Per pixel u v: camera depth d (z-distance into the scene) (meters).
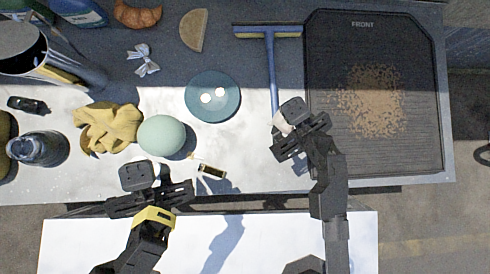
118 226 0.769
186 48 0.829
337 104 0.891
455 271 1.726
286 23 0.822
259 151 0.834
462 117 1.862
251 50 0.864
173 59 0.818
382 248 1.658
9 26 0.525
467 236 1.769
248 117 0.839
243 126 0.833
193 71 0.825
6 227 1.332
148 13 0.777
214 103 0.823
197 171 0.784
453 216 1.767
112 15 0.801
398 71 0.942
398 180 0.905
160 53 0.813
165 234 0.472
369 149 0.893
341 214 0.471
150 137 0.674
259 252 0.829
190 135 0.803
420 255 1.696
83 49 0.777
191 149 0.799
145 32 0.812
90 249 0.751
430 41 0.981
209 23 0.850
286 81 0.874
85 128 0.729
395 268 1.658
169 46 0.820
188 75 0.821
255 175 0.824
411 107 0.935
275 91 0.826
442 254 1.723
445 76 0.982
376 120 0.906
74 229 0.749
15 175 0.714
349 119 0.892
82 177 0.741
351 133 0.886
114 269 0.408
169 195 0.523
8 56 0.487
